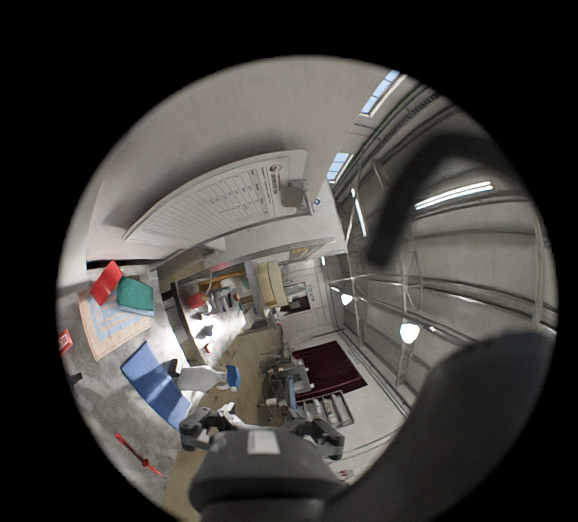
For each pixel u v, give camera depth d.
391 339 5.200
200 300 0.558
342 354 7.318
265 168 0.126
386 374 4.956
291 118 0.060
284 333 9.497
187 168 0.080
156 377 0.257
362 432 2.963
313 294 9.882
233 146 0.083
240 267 0.756
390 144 1.564
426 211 1.689
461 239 1.652
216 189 0.133
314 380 5.905
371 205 4.011
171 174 0.072
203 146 0.061
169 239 0.195
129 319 0.206
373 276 6.215
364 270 6.468
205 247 0.835
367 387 4.659
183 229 0.193
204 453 0.708
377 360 5.955
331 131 0.085
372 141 1.578
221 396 1.587
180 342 0.850
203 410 0.096
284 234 2.071
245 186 0.154
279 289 0.607
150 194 0.075
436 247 2.456
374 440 2.566
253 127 0.063
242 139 0.076
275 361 4.270
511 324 0.726
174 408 0.271
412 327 2.417
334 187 4.109
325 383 5.557
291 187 0.179
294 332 9.330
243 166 0.109
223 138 0.063
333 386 5.206
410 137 1.026
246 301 2.640
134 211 0.074
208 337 0.667
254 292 0.552
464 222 1.381
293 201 0.232
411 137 1.011
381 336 5.933
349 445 2.657
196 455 0.598
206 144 0.060
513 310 0.684
